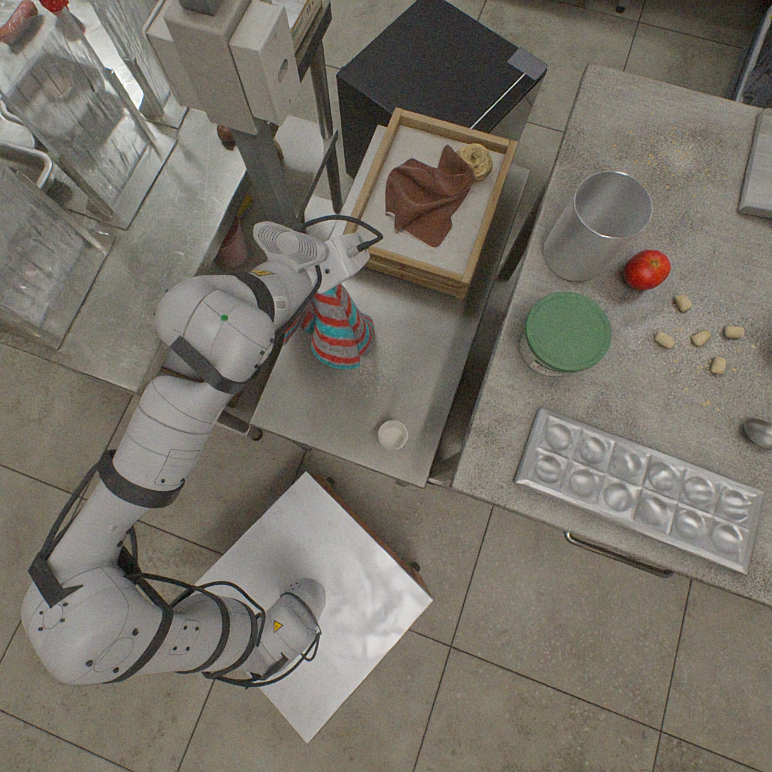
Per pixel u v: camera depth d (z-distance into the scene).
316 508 1.133
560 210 0.801
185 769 1.394
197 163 0.884
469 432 0.716
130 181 0.873
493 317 1.490
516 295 0.766
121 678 0.465
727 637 1.450
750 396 0.719
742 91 1.709
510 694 1.424
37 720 1.432
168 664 0.518
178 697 1.439
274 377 1.052
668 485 0.680
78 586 0.436
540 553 1.518
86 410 1.659
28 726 1.428
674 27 2.009
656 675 1.429
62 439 1.636
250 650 0.649
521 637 1.461
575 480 0.688
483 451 0.707
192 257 0.837
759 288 0.761
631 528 0.663
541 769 1.377
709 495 0.673
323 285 0.591
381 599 1.082
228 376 0.409
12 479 1.606
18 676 1.461
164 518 1.566
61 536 0.462
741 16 2.017
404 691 1.431
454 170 1.074
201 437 0.435
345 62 1.998
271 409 1.035
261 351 0.419
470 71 1.419
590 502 0.670
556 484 0.677
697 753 1.379
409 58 1.435
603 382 0.729
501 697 1.423
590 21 2.026
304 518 1.128
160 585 1.517
